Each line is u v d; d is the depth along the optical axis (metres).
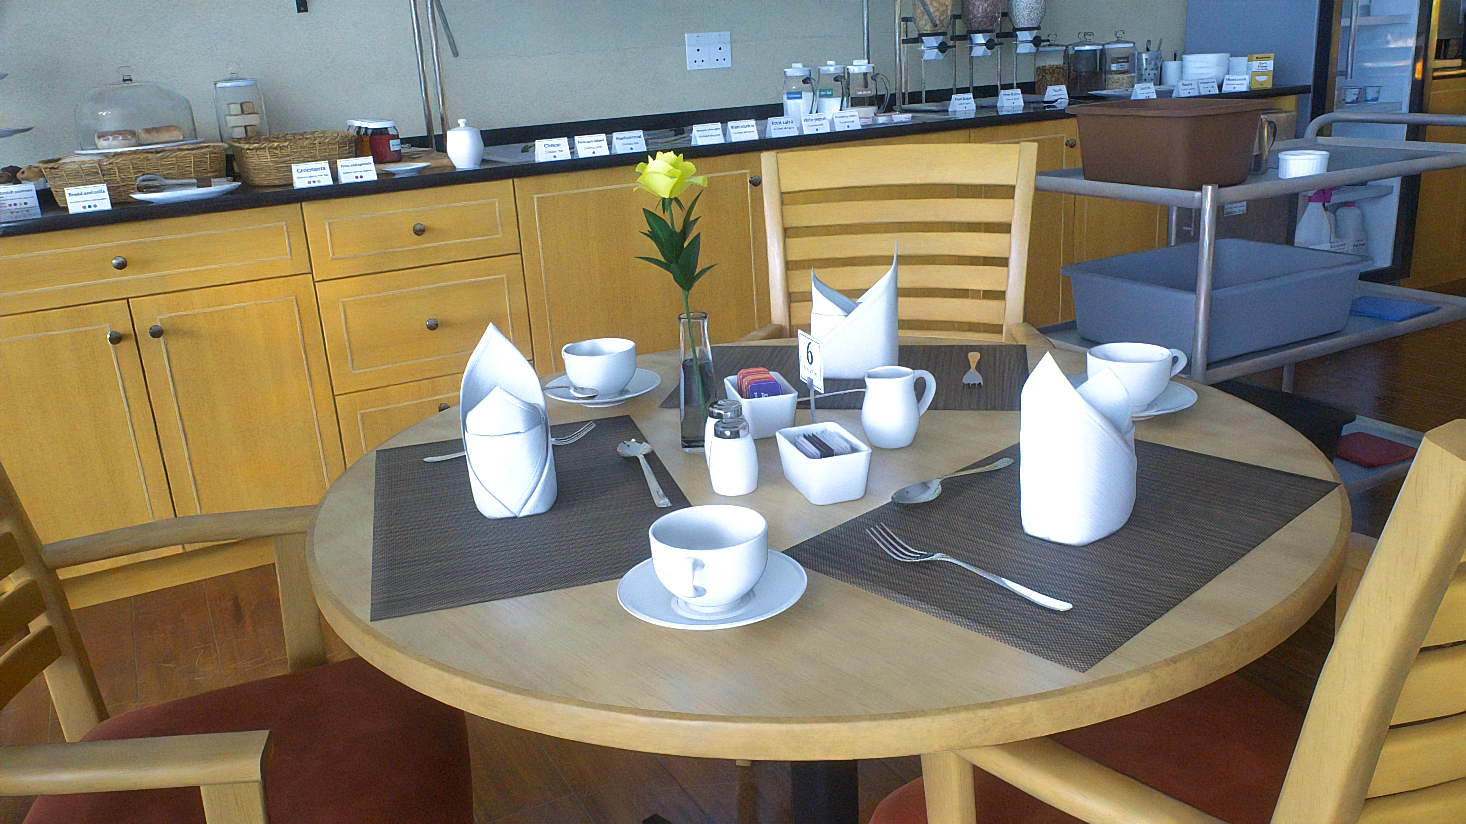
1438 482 0.520
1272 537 0.975
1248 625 0.837
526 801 1.869
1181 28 4.600
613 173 2.933
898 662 0.819
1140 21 4.491
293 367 2.685
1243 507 1.035
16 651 1.206
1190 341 2.156
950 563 0.964
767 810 1.811
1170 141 2.060
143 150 2.727
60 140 2.920
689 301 3.124
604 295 3.005
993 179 1.977
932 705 0.764
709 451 1.198
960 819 0.896
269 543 2.829
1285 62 4.183
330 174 2.623
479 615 0.928
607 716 0.782
